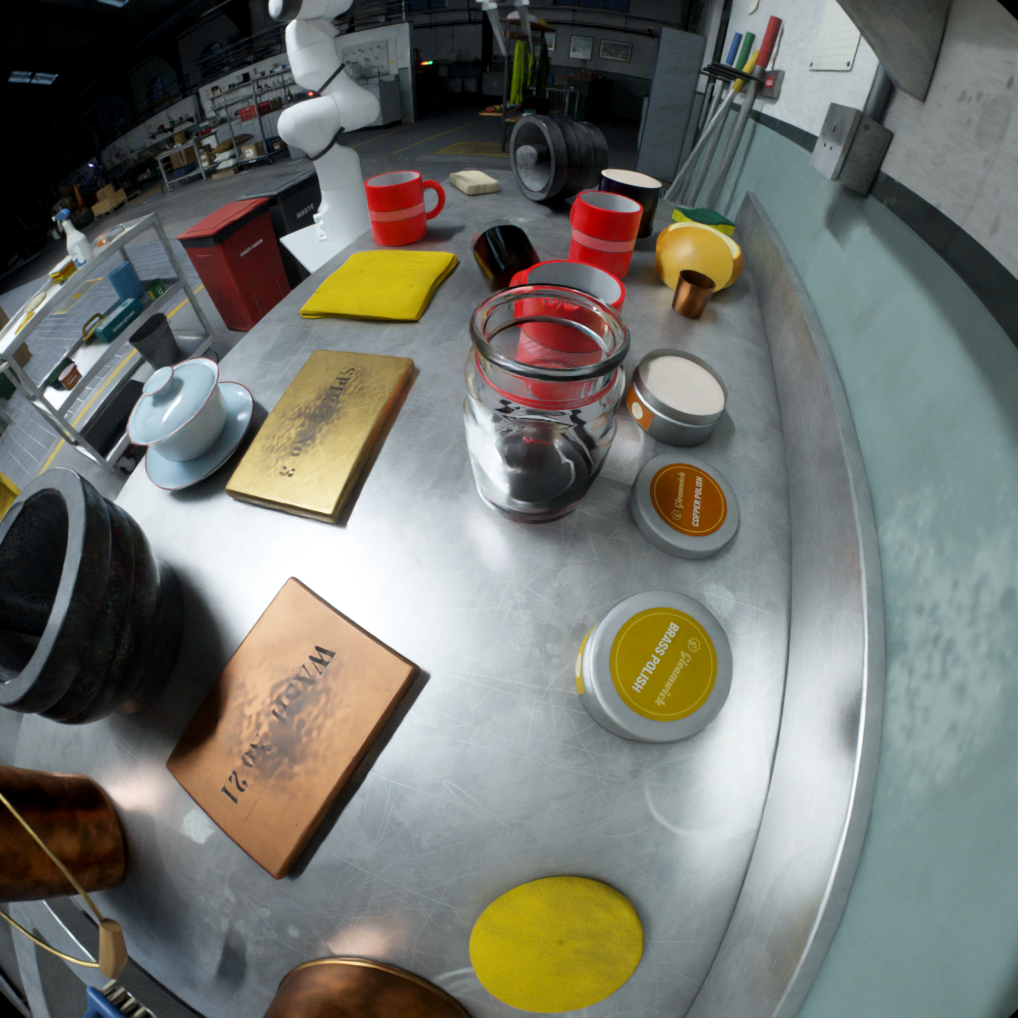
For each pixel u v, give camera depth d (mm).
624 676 197
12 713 719
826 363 284
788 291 368
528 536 281
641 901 167
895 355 206
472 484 300
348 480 282
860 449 243
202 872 150
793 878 132
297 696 207
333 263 467
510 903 154
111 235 874
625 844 187
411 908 162
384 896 164
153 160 5493
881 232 210
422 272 428
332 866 170
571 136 465
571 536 283
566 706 228
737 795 198
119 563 166
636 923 146
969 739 88
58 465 1343
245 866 160
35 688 98
